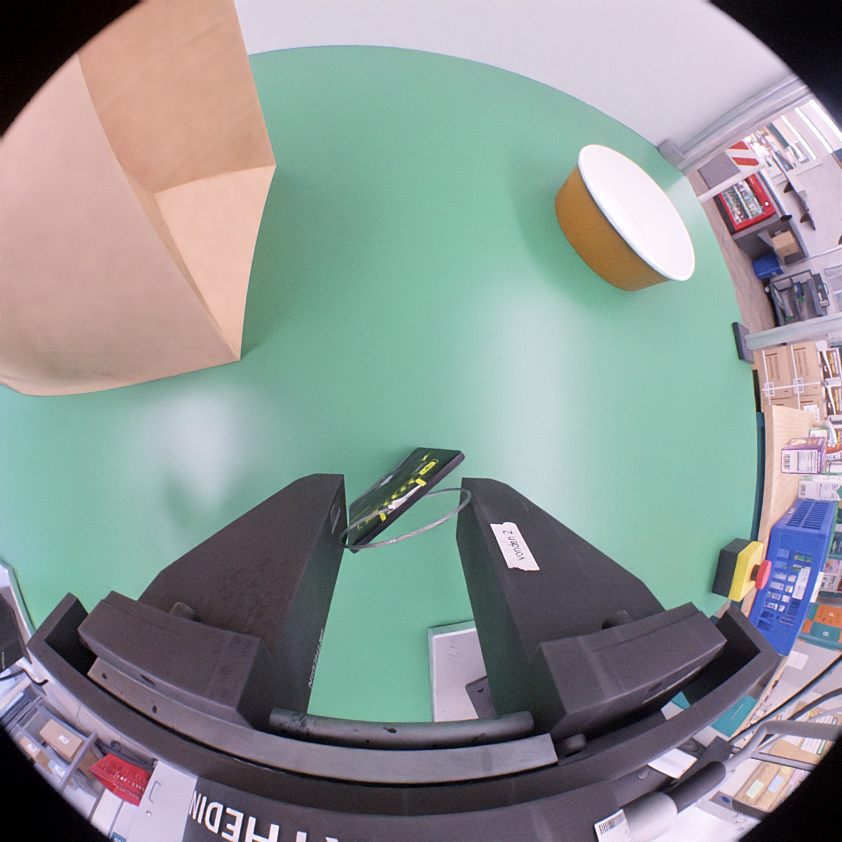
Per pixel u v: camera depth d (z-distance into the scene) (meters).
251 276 0.170
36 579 0.102
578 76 0.217
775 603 0.305
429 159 0.200
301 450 0.175
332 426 0.180
